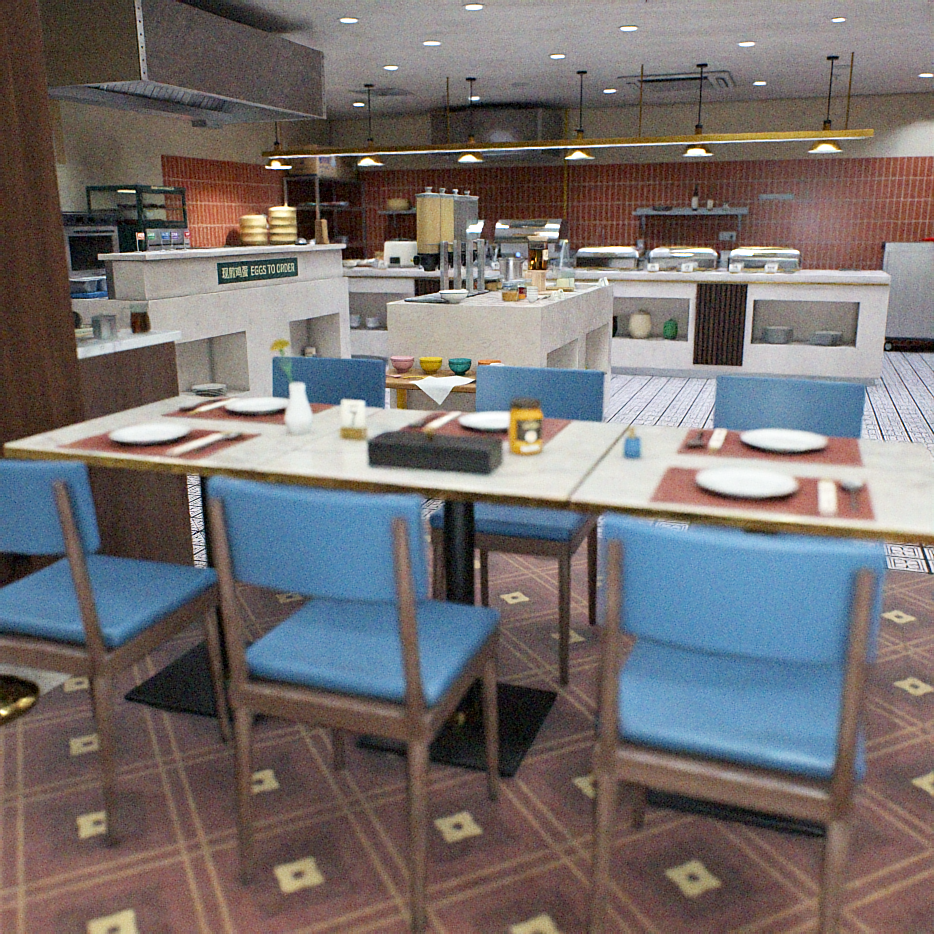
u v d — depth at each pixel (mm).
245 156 9609
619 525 1375
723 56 7095
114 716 2443
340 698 1679
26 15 2315
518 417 2075
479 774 2176
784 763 1427
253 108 6354
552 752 2265
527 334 4402
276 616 3065
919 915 1718
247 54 5292
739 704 1562
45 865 1871
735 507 1693
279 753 2268
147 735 2351
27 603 2002
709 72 7814
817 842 1926
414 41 6445
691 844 1924
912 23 5918
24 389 2525
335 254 6468
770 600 1306
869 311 7101
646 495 1783
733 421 2657
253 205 9823
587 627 2965
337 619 1912
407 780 2155
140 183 8132
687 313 7878
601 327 5960
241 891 1796
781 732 1475
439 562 2640
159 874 1845
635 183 10199
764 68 7656
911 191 9311
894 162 9298
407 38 6339
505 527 2529
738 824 1987
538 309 4353
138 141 8062
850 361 7237
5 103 2313
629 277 7654
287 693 1698
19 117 2322
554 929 1694
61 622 1907
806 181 9615
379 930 1695
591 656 2766
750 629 1331
